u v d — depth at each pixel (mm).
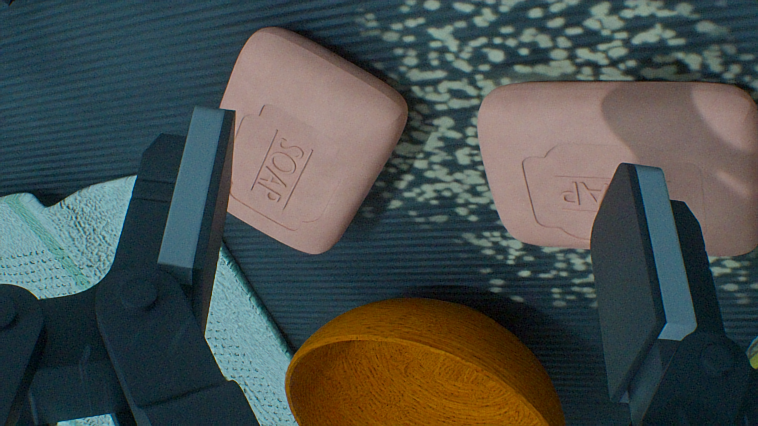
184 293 145
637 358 155
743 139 290
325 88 341
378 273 435
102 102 425
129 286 136
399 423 463
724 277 362
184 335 134
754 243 317
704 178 299
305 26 356
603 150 310
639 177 170
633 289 161
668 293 153
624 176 172
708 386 140
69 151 458
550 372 438
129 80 409
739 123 288
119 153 445
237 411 121
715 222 309
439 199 390
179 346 132
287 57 341
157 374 129
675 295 152
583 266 385
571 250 383
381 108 342
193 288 146
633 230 164
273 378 516
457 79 347
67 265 519
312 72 341
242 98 354
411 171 386
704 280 161
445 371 452
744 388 141
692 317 150
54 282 536
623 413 439
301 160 363
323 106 342
